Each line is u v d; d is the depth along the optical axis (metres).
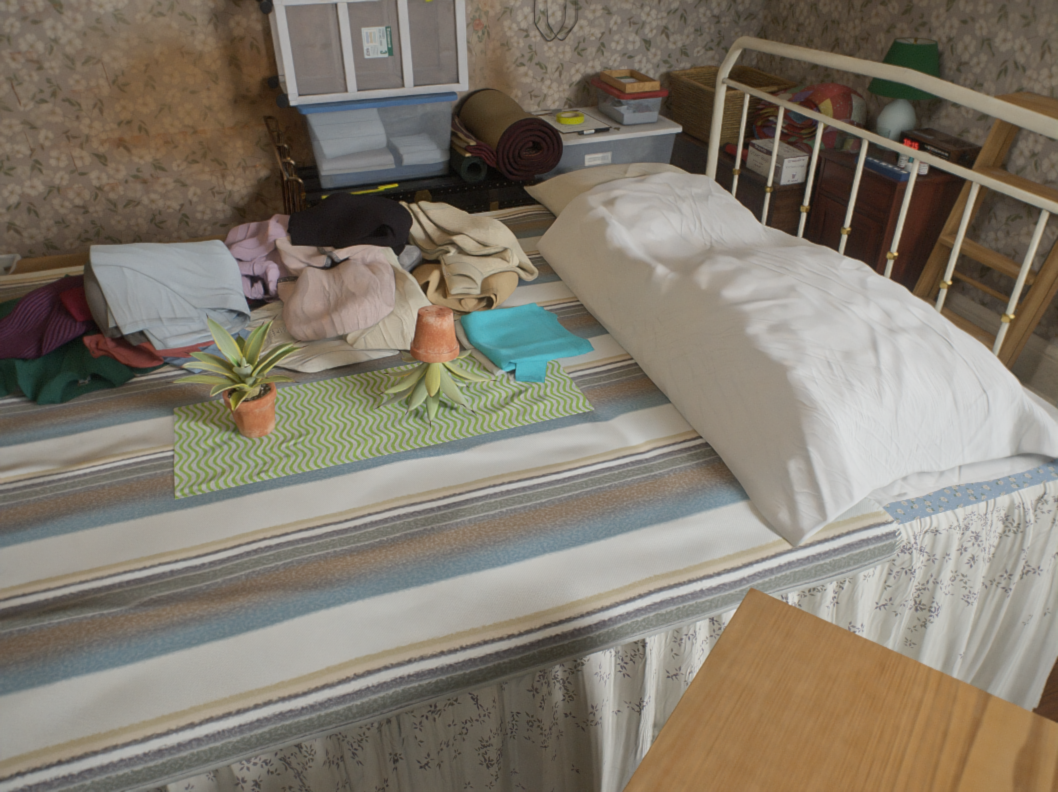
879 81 2.878
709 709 0.847
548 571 1.202
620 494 1.344
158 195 3.281
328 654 1.077
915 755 0.803
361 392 1.606
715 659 0.901
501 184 3.172
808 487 1.270
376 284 1.804
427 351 1.490
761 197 3.218
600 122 3.433
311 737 1.036
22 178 3.084
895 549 1.293
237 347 1.451
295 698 1.024
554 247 2.130
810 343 1.417
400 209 2.118
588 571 1.203
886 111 2.947
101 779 0.953
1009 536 1.414
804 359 1.392
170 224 3.355
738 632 0.932
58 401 1.566
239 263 1.916
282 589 1.169
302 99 2.907
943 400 1.364
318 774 1.070
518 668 1.108
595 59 3.615
